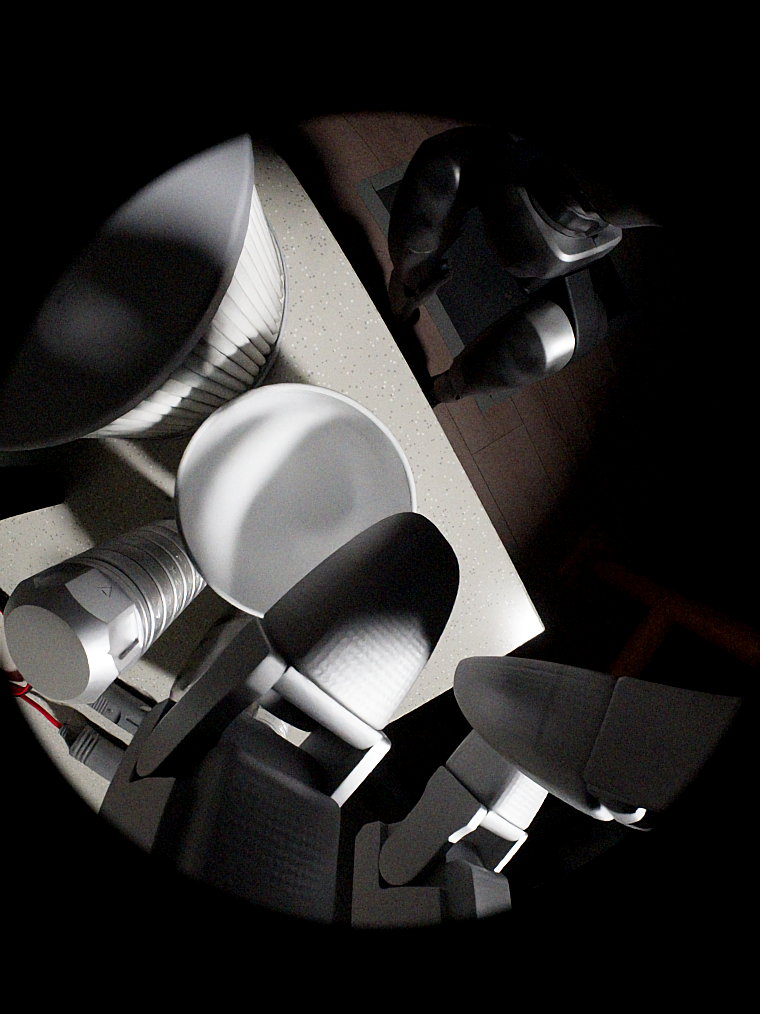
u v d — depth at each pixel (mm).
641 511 1225
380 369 187
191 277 87
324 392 122
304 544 188
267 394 124
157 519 177
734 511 1281
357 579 51
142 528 151
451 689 896
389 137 888
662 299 1072
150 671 209
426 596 54
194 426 178
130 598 109
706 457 1213
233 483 166
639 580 992
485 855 74
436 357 1045
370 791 1117
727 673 1479
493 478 1140
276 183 161
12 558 185
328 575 54
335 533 190
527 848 1368
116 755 203
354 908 60
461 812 66
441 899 55
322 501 191
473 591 220
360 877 66
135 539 136
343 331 181
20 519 181
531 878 1388
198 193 82
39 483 158
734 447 1221
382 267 975
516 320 398
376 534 57
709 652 1423
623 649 919
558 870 1404
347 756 53
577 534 1214
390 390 190
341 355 184
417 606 53
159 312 88
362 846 72
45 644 88
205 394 143
